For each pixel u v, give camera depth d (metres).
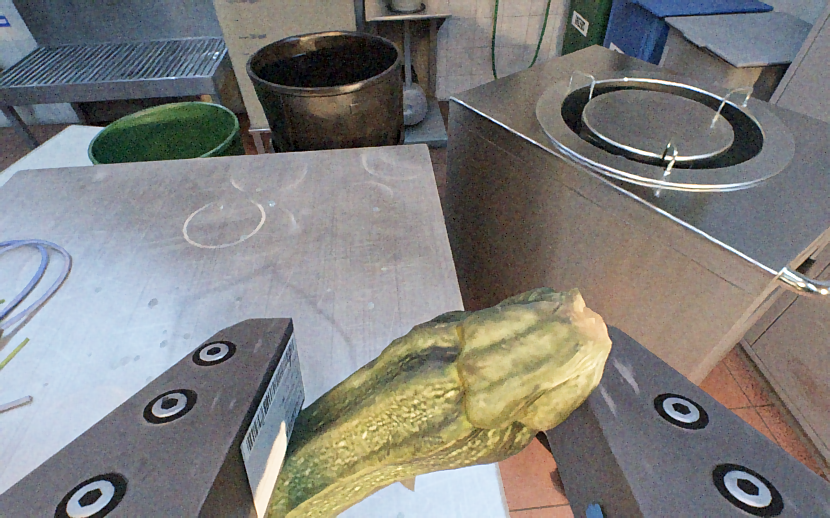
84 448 0.068
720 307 0.584
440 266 0.476
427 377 0.077
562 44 2.498
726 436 0.069
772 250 0.536
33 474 0.064
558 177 0.715
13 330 0.424
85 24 2.197
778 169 0.647
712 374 1.340
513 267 0.928
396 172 0.604
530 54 2.521
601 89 0.888
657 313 0.673
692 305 0.617
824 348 1.100
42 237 0.520
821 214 0.582
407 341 0.086
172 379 0.082
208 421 0.073
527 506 1.092
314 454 0.094
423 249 0.495
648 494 0.060
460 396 0.077
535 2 2.328
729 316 0.579
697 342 0.638
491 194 0.879
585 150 0.693
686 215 0.585
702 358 0.643
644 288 0.672
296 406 0.103
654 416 0.073
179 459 0.066
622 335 0.094
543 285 0.872
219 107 0.841
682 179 0.633
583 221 0.713
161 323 0.427
